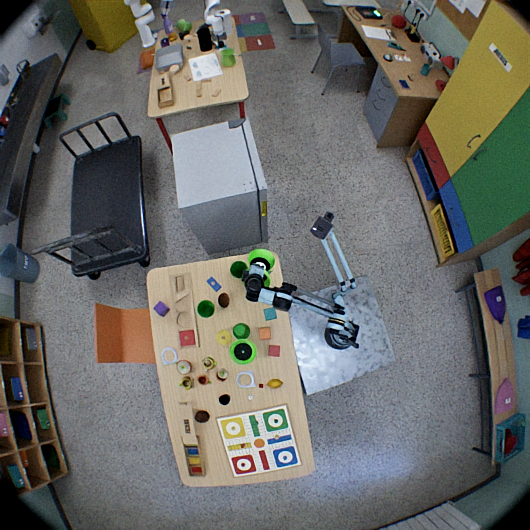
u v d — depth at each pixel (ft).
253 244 7.825
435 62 6.448
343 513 5.991
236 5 11.000
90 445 6.386
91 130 8.990
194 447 4.415
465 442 6.411
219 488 6.234
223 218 5.954
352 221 8.080
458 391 6.849
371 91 7.876
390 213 8.155
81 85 9.716
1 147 6.337
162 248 7.868
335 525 5.876
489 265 7.179
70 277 7.638
